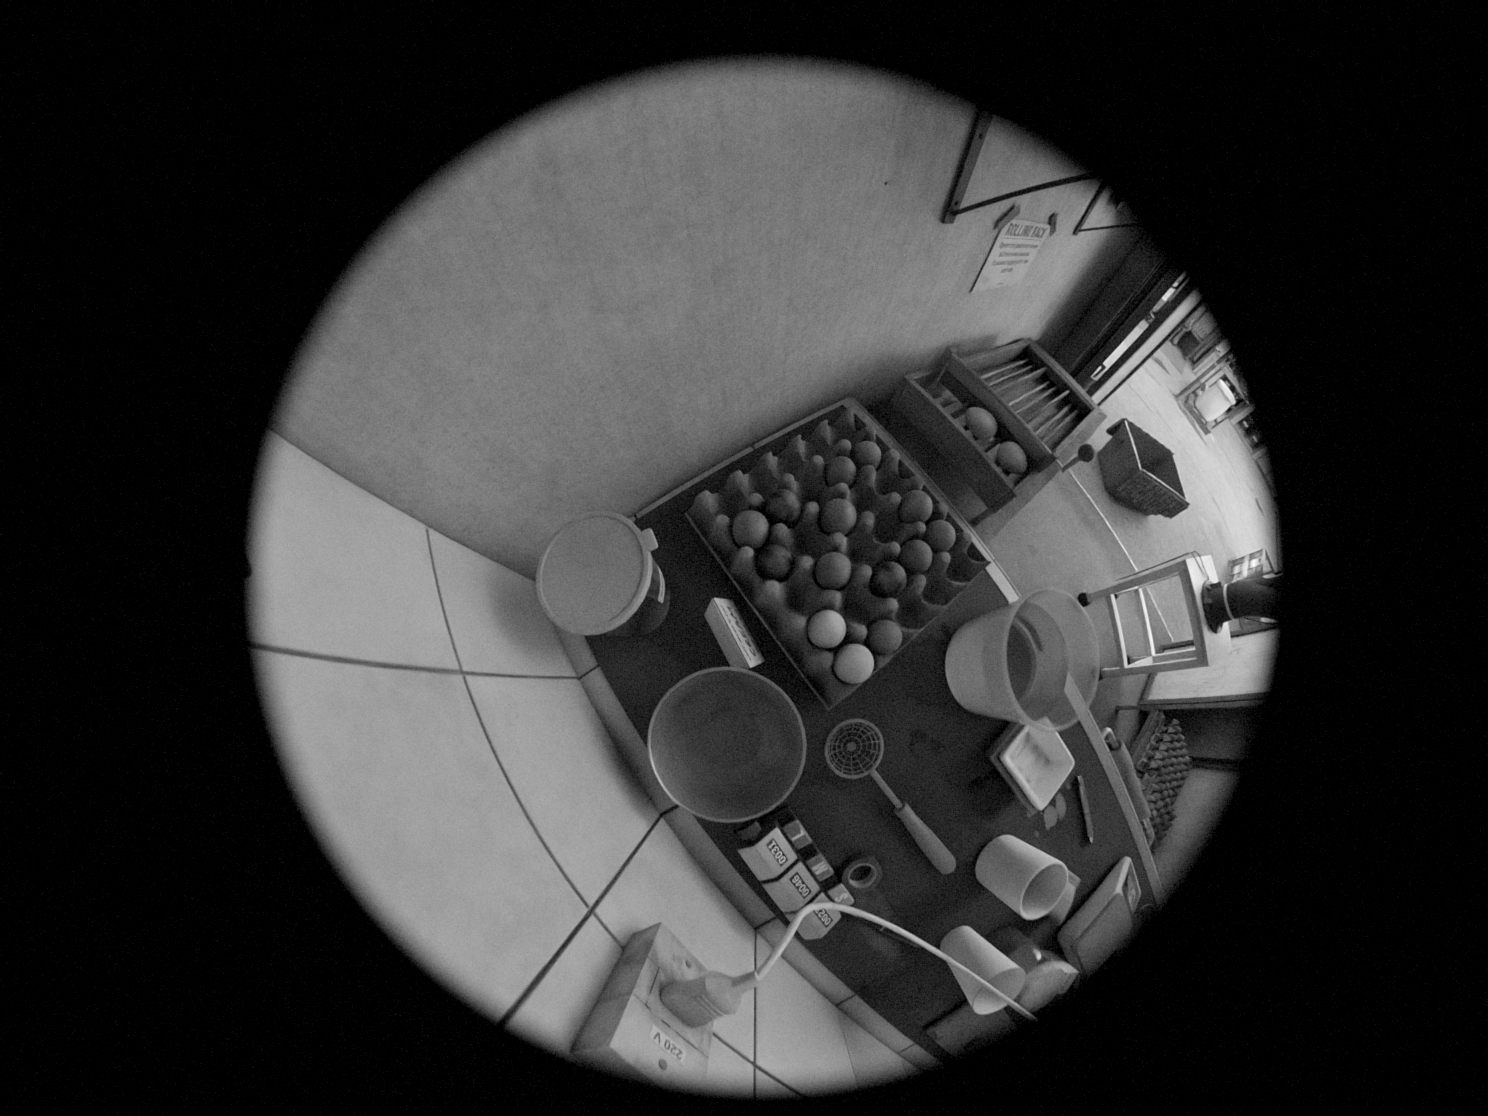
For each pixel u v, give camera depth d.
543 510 0.348
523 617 0.347
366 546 0.154
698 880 0.306
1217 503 1.583
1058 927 0.278
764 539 0.404
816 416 0.516
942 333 0.512
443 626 0.208
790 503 0.398
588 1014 0.089
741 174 0.159
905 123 0.142
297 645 0.079
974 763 0.370
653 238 0.178
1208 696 0.751
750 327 0.309
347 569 0.130
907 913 0.311
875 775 0.352
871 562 0.424
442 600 0.222
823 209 0.213
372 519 0.167
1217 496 1.608
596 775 0.294
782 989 0.234
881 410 0.598
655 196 0.149
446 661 0.193
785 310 0.311
